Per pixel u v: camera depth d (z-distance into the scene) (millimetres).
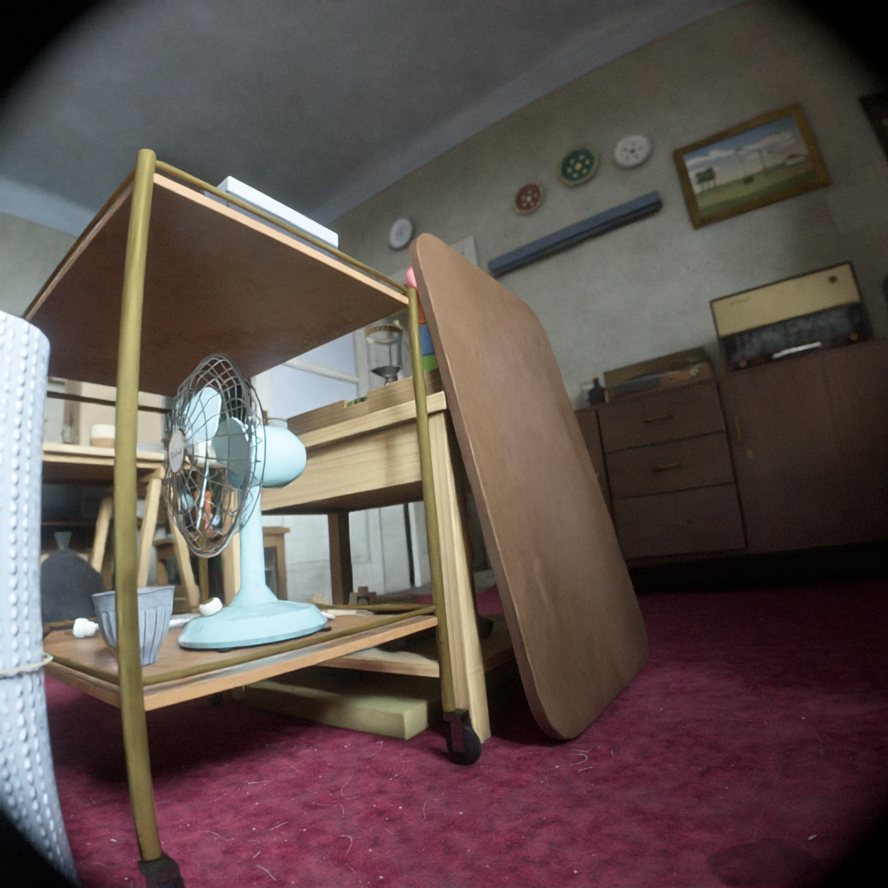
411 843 479
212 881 416
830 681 756
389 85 2980
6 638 292
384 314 814
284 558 2348
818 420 1572
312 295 729
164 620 518
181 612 2325
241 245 588
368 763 692
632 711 786
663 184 2400
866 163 1868
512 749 697
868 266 1865
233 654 544
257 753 750
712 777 533
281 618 608
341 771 670
